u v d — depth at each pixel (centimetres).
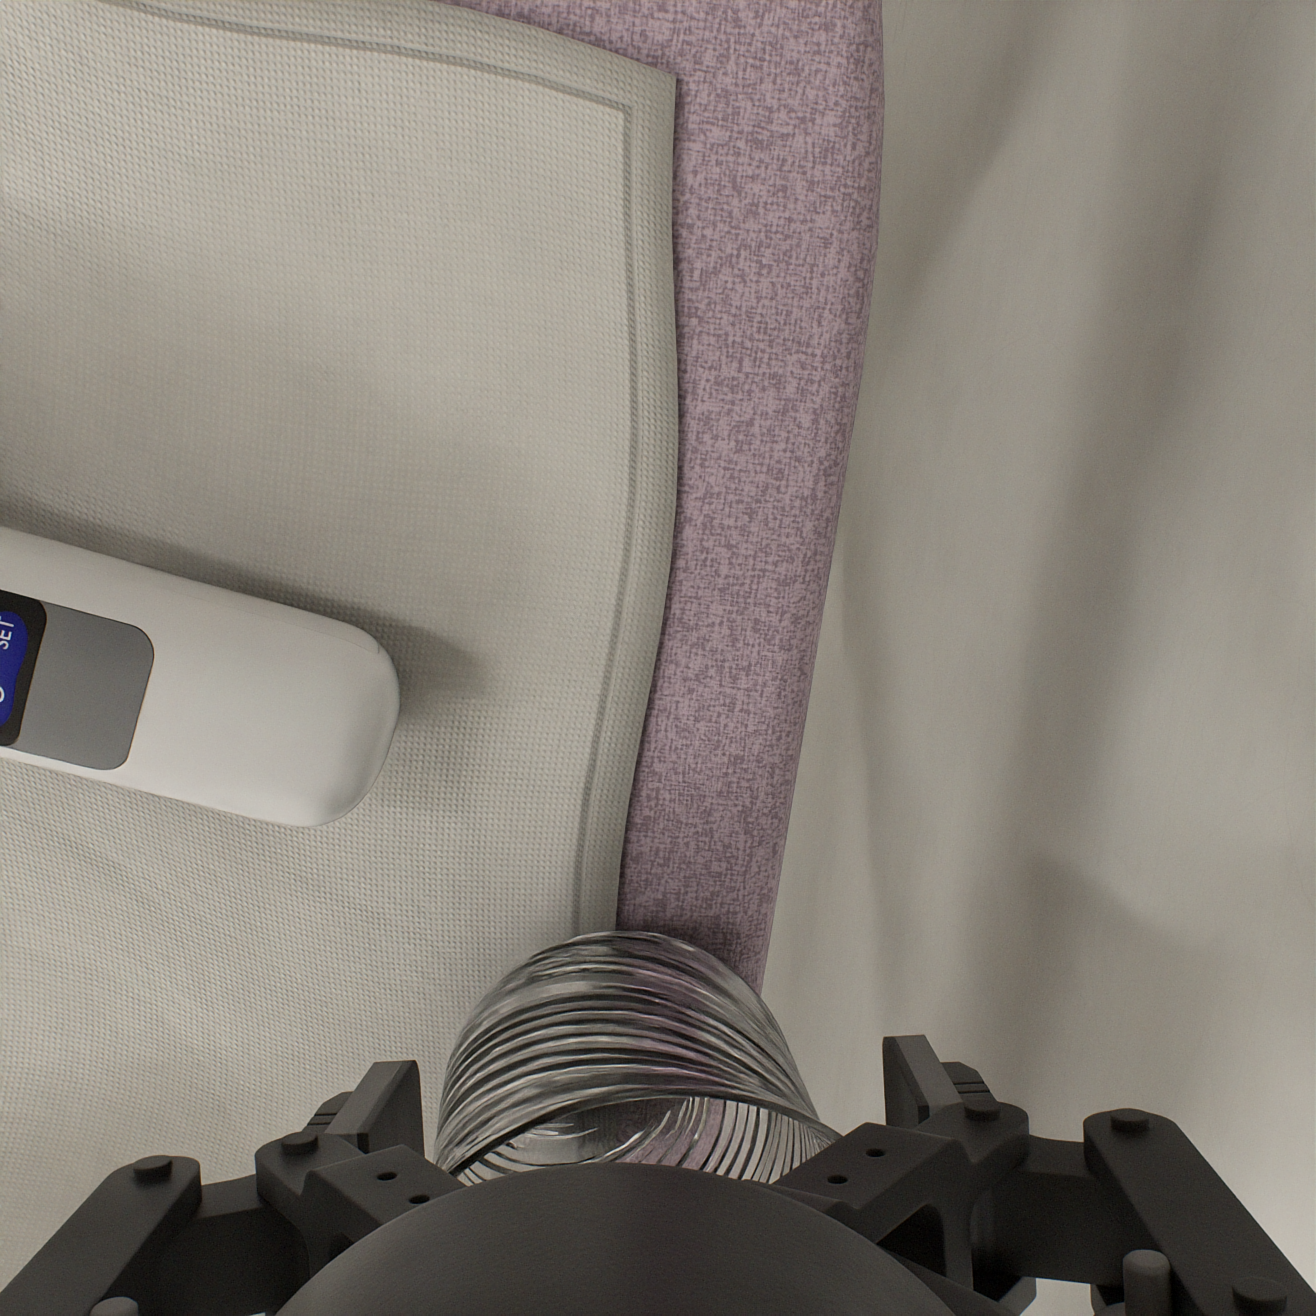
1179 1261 14.5
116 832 27.6
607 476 26.0
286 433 25.5
